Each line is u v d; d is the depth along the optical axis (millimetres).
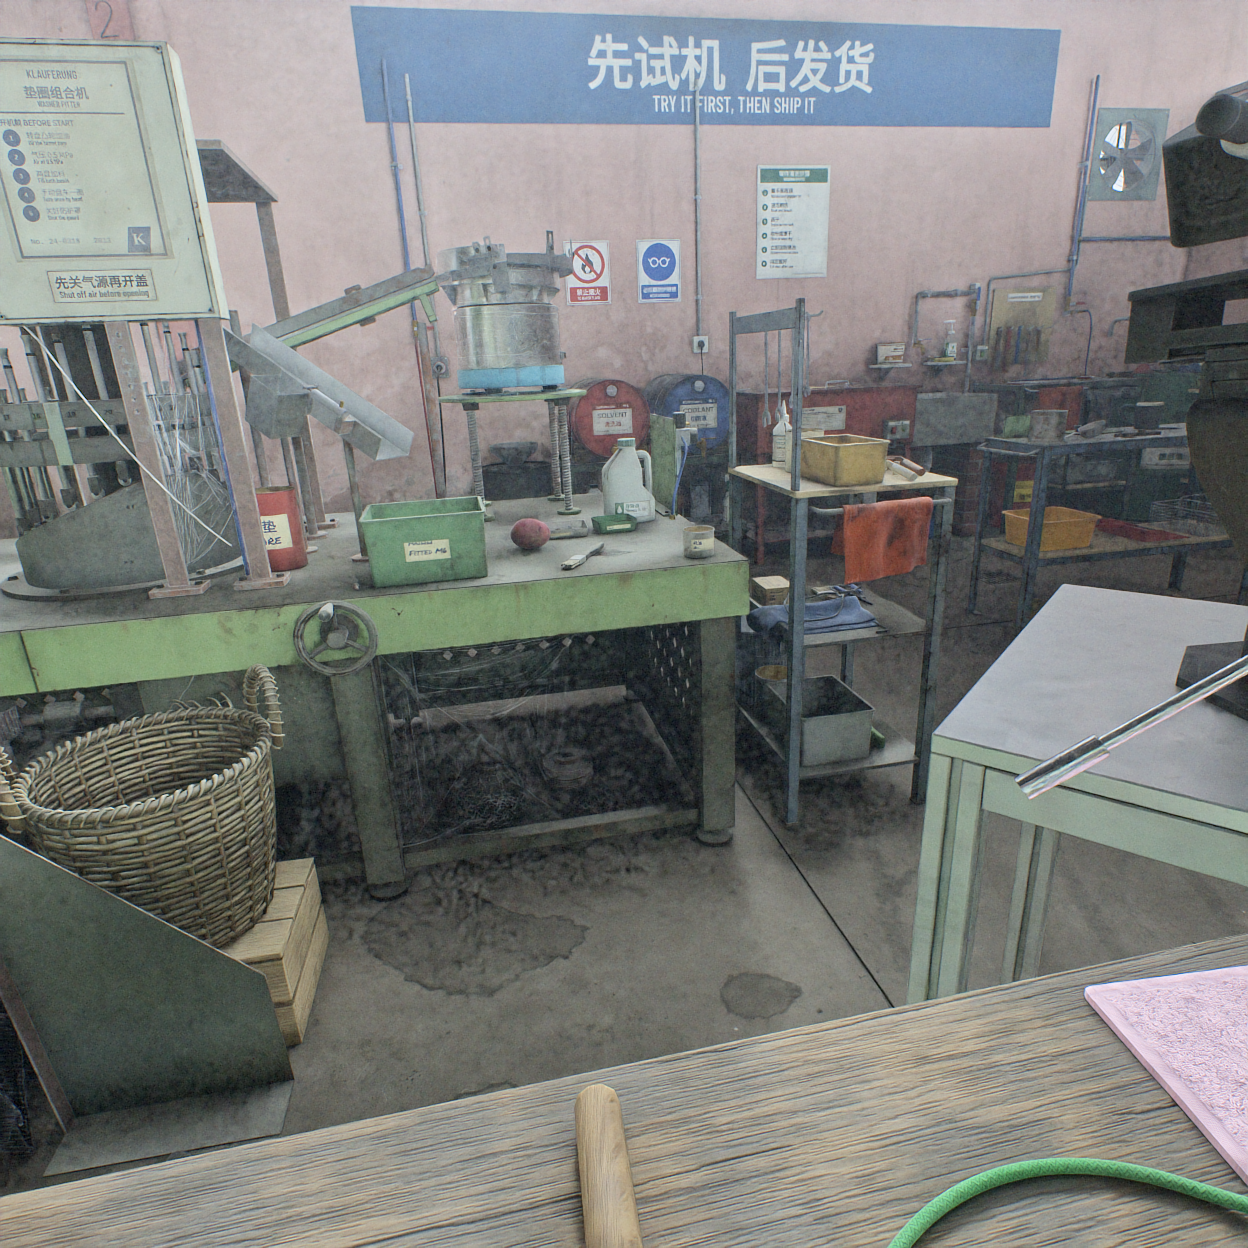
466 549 1539
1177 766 537
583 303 4283
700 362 4517
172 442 1470
